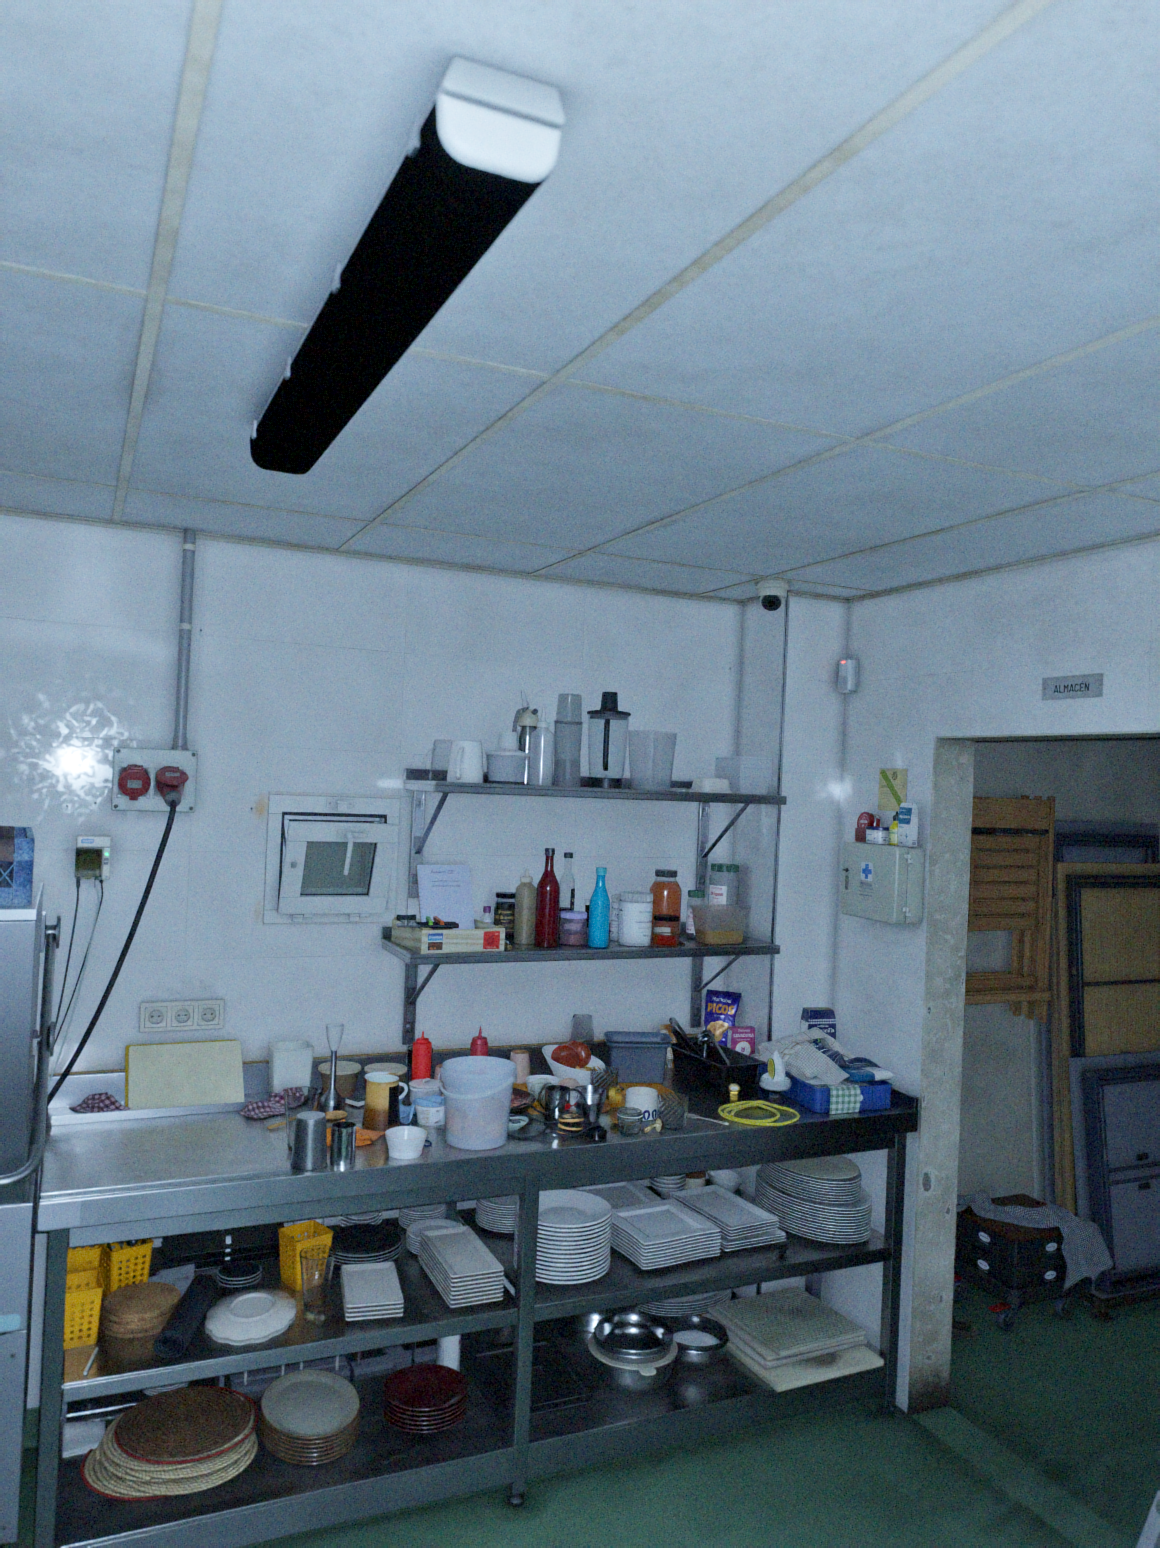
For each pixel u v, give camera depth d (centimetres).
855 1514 292.3
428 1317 282.3
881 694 366.7
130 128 118.7
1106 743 474.9
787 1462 313.7
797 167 120.7
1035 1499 301.8
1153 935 461.0
